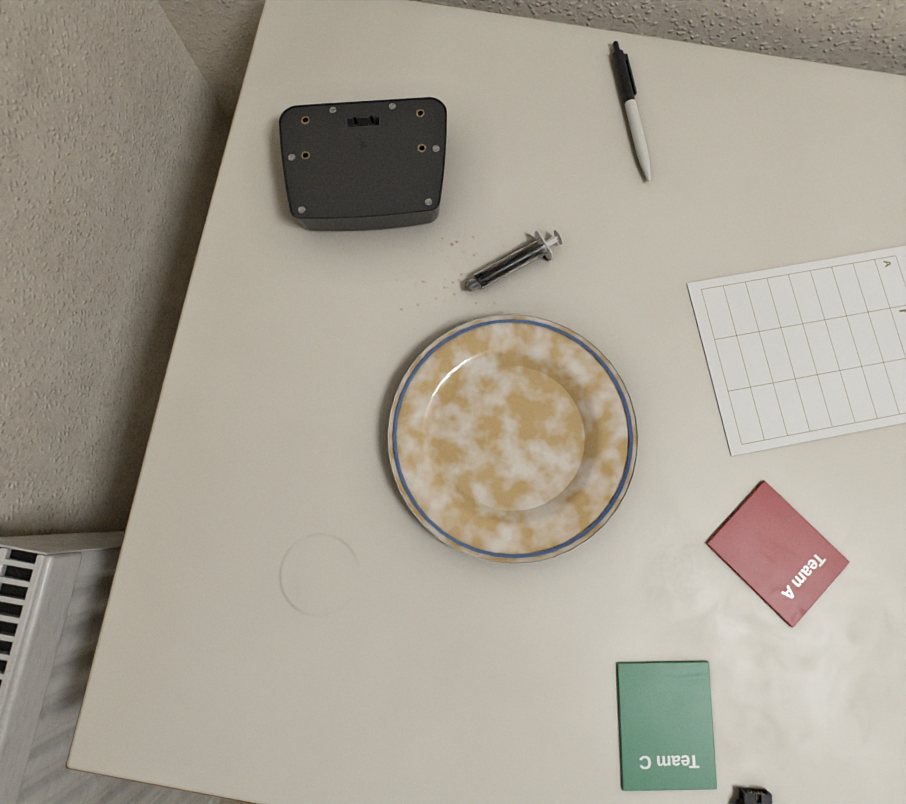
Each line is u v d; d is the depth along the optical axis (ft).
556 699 1.489
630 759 1.457
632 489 1.579
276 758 1.463
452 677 1.497
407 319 1.656
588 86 1.782
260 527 1.558
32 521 1.954
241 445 1.594
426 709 1.484
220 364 1.632
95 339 2.121
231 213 1.708
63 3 1.732
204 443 1.595
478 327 1.593
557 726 1.479
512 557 1.486
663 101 1.775
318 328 1.650
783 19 1.799
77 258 1.963
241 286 1.670
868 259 1.688
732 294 1.668
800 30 1.826
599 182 1.729
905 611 1.528
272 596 1.529
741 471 1.588
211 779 1.454
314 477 1.581
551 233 1.701
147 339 2.446
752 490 1.580
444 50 1.801
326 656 1.505
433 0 1.948
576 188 1.725
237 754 1.464
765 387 1.623
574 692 1.492
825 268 1.683
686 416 1.613
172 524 1.558
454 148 1.745
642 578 1.540
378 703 1.486
